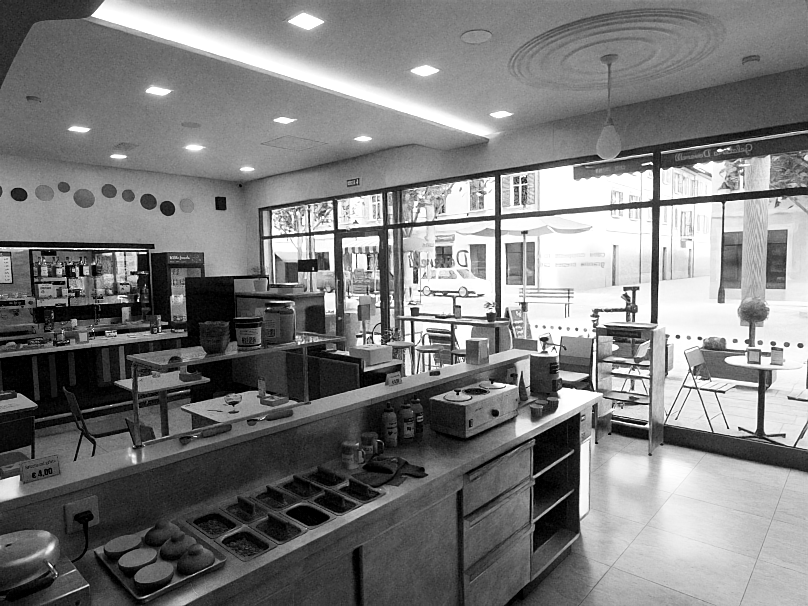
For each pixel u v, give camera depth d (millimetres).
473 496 2138
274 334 1855
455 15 3024
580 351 5130
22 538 1181
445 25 3149
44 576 1147
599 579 2743
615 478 4024
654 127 4654
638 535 3178
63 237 7257
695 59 3735
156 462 1580
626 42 3431
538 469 2657
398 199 7173
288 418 1977
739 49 3570
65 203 7260
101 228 7614
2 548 1137
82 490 1442
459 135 5530
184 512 1663
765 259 12860
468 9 2955
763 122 4108
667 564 2866
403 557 1828
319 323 4816
